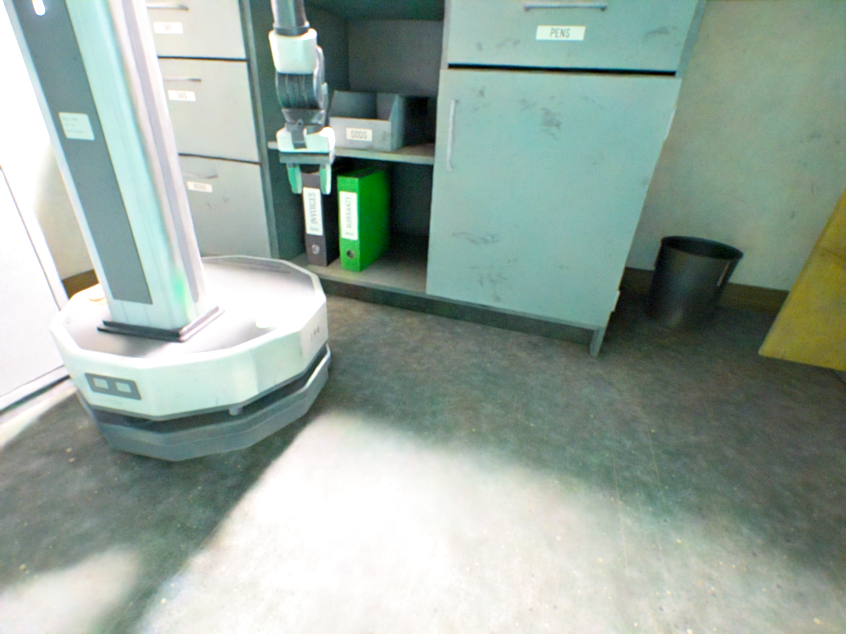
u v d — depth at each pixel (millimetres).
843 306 1173
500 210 1121
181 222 700
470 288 1253
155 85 612
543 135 1009
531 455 887
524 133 1020
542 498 793
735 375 1195
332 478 810
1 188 805
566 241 1102
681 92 1372
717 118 1372
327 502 762
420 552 688
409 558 678
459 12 953
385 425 946
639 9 852
